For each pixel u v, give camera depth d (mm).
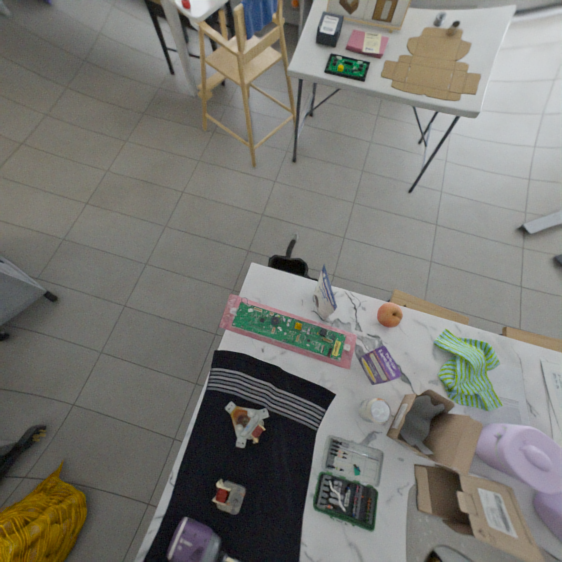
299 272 2074
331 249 2182
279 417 939
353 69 1709
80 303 1994
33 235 2152
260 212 2271
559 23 2920
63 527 1474
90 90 2626
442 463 786
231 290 2054
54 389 1813
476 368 967
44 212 2217
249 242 2183
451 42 1815
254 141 2501
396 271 2136
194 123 2549
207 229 2209
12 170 2323
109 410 1780
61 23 2812
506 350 1035
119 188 2307
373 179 2403
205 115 2379
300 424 935
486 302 2076
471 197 2371
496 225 2289
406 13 1807
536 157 2509
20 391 1810
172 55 2813
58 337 1915
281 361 1001
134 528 1604
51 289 2021
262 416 897
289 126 2567
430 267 2154
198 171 2382
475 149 2536
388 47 1814
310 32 1843
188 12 1841
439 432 868
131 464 1691
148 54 2800
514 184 2421
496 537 794
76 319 1957
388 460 911
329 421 944
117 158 2403
